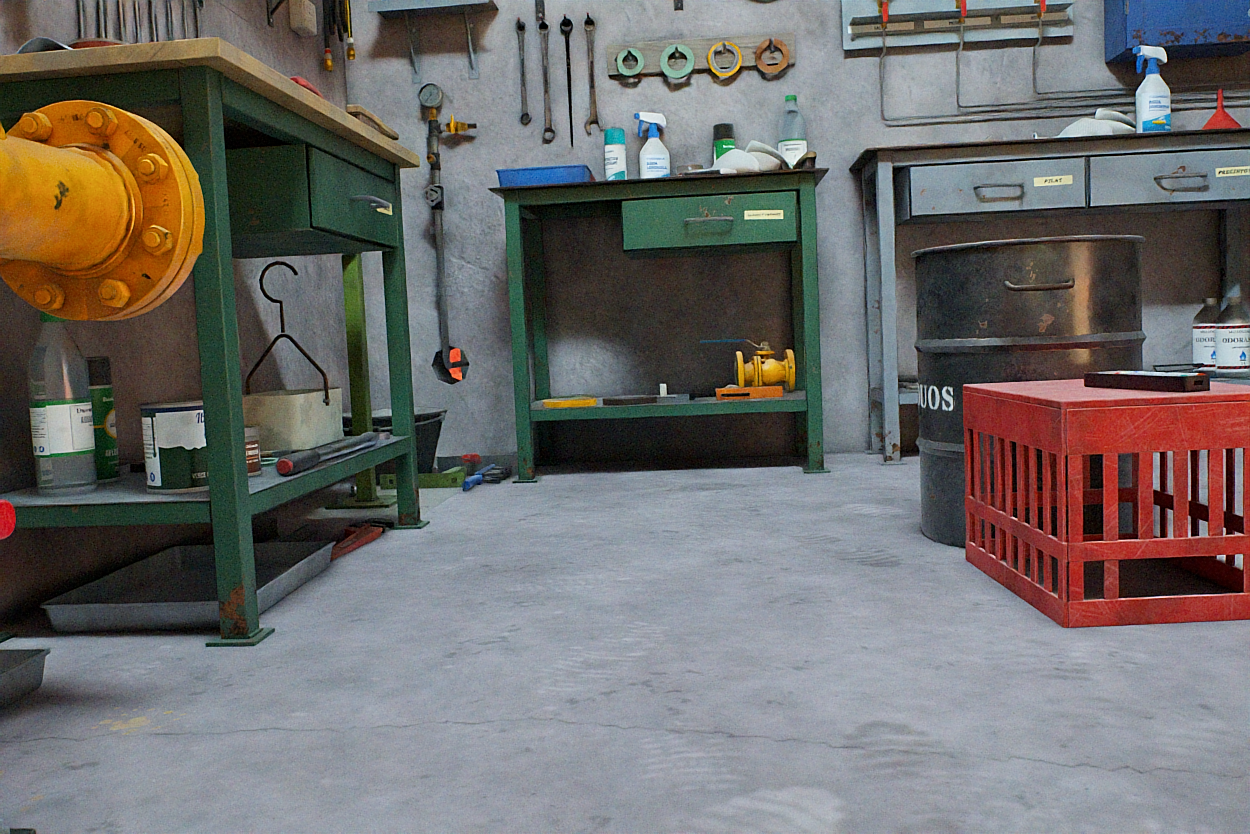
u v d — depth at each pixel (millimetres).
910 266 3166
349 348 2606
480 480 2879
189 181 1113
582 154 3228
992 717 1048
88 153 1072
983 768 930
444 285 3248
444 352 3262
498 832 854
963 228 3143
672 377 3259
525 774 965
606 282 3254
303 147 1743
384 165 2148
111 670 1338
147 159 1070
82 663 1374
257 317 2564
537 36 3212
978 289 1753
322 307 3003
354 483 3043
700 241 2806
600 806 893
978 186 2798
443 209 3239
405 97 3264
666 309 3243
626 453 3291
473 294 3294
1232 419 1305
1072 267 1698
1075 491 1317
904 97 3128
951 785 900
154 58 1347
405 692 1207
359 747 1047
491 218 3270
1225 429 1307
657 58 3165
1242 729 984
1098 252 1703
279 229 1758
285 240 1904
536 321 3231
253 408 1997
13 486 1638
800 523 2120
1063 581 1328
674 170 3207
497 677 1246
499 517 2355
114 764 1029
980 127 3115
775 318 3216
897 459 2912
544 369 3240
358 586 1747
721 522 2171
